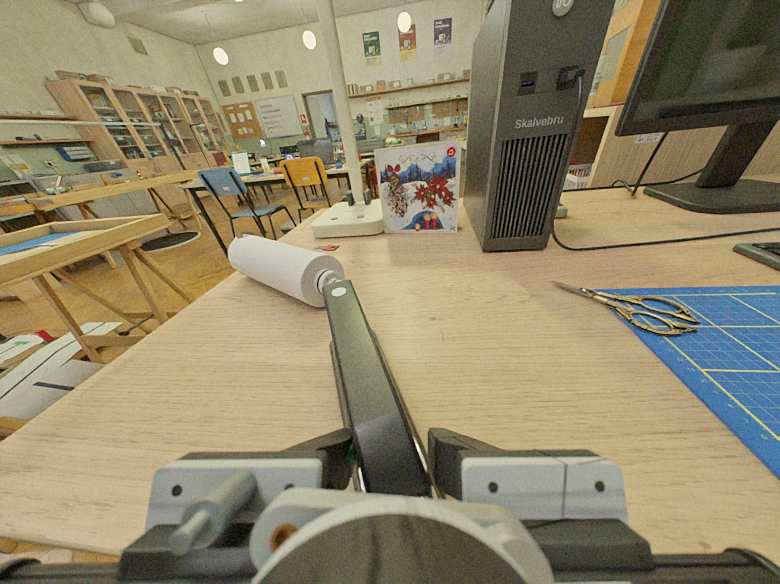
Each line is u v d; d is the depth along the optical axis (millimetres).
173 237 3425
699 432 151
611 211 484
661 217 434
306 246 493
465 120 6682
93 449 181
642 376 186
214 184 1959
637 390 177
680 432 152
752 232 352
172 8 4287
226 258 2590
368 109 6771
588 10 231
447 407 181
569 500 64
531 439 157
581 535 58
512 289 297
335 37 442
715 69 375
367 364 141
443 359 219
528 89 267
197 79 6448
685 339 207
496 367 206
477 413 175
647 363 195
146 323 1700
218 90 6890
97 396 223
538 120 282
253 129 7353
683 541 115
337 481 107
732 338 203
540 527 60
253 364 237
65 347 1435
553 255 358
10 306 2141
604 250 355
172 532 58
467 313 268
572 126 246
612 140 626
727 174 481
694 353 195
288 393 205
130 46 5022
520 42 247
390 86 6257
